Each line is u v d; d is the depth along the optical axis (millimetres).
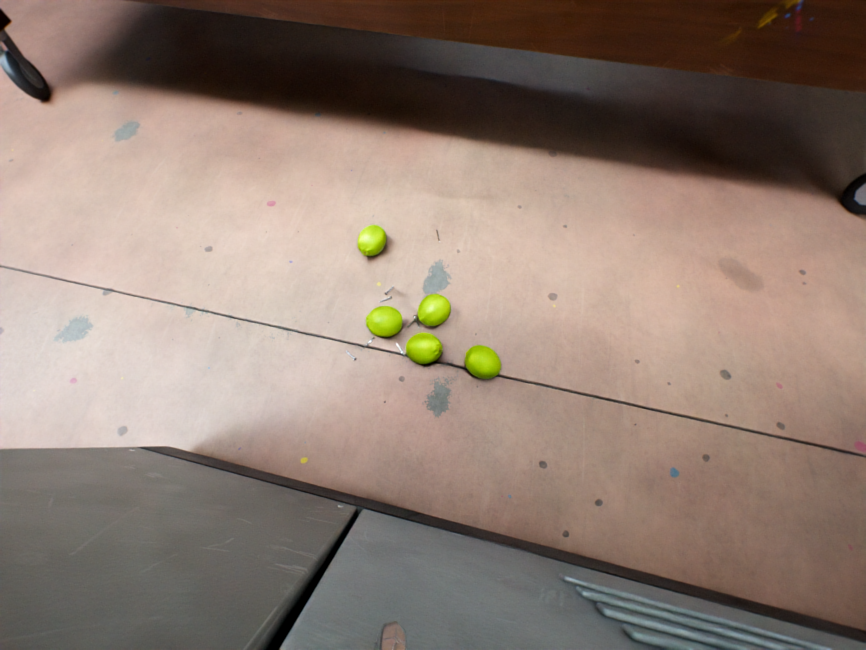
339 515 330
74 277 636
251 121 796
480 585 235
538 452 509
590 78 842
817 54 434
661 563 453
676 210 681
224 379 557
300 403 541
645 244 650
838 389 540
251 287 624
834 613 431
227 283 627
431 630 160
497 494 488
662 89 823
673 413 533
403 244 657
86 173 738
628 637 208
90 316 604
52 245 665
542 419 527
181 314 604
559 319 592
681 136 761
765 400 534
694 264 632
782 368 554
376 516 364
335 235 667
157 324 597
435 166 734
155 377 560
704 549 459
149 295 619
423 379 554
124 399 546
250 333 588
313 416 533
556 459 505
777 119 778
